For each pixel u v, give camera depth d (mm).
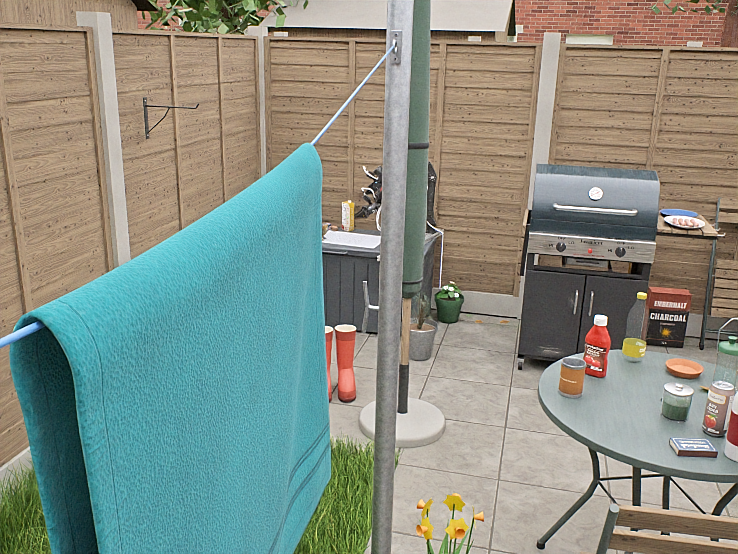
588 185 3765
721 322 4576
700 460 1896
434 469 3103
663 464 1873
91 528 445
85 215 3123
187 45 3846
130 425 410
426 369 4064
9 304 2725
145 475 434
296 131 4890
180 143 3847
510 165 4617
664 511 1397
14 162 2676
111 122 3176
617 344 3880
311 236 791
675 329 4418
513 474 3079
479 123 4585
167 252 463
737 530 1386
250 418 614
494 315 4951
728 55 4136
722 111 4226
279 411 697
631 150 4414
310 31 7553
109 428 387
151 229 3673
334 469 2987
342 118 4788
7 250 2683
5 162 2616
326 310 4553
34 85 2738
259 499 656
